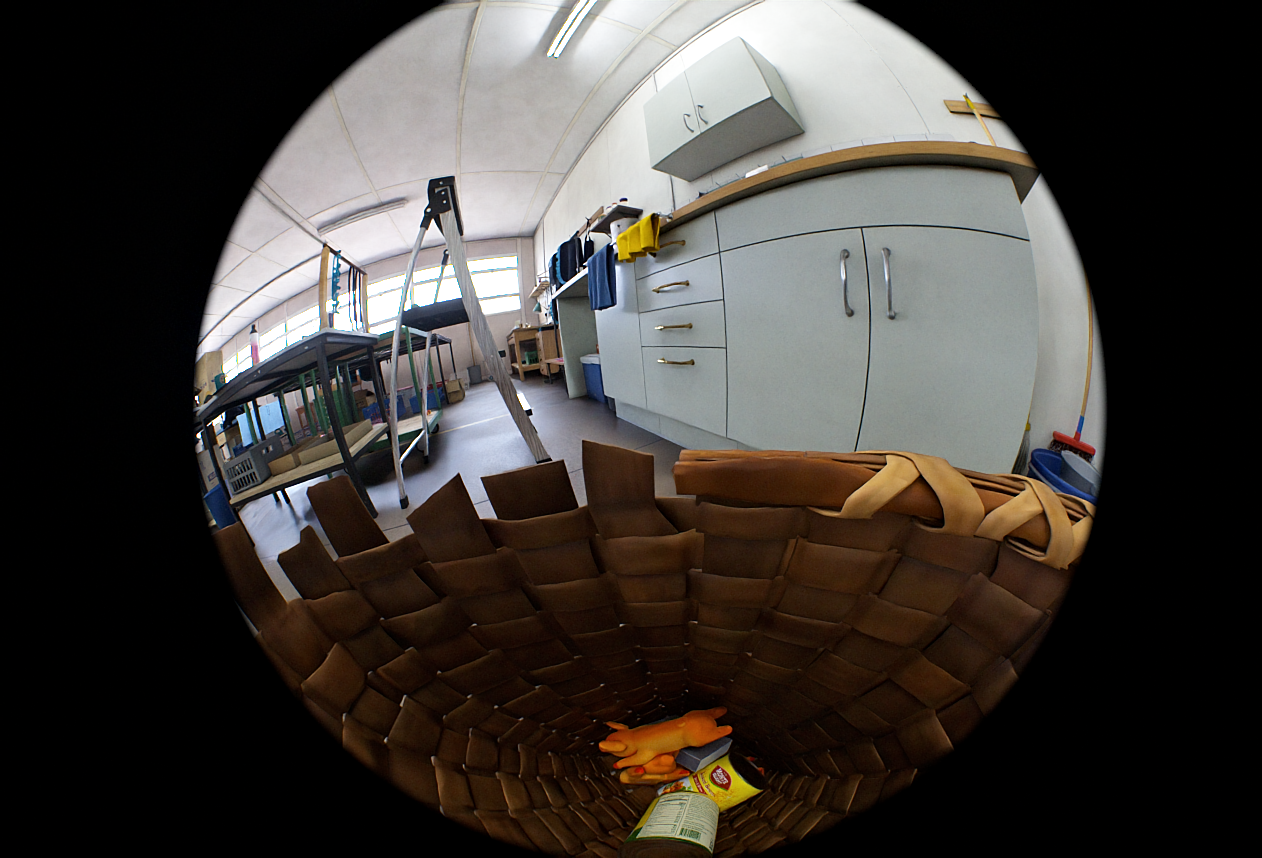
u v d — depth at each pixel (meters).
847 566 0.072
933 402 0.290
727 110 0.544
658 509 0.102
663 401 1.038
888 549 0.064
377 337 0.802
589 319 2.105
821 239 0.395
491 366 0.799
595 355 1.889
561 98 1.051
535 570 0.097
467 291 0.685
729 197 0.509
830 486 0.069
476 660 0.081
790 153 0.662
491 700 0.077
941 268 0.207
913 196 0.186
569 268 2.175
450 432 1.535
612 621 0.116
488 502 0.764
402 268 2.925
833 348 0.459
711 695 0.147
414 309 0.612
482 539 0.086
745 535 0.092
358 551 0.052
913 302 0.282
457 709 0.053
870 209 0.277
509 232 3.859
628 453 0.091
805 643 0.085
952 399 0.253
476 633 0.088
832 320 0.443
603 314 1.286
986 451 0.187
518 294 4.564
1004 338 0.127
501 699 0.082
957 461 0.249
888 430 0.386
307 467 0.364
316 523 0.391
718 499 0.093
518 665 0.099
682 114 0.701
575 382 2.157
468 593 0.084
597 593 0.108
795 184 0.379
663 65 0.754
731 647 0.115
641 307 1.001
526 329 3.428
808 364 0.521
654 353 1.008
